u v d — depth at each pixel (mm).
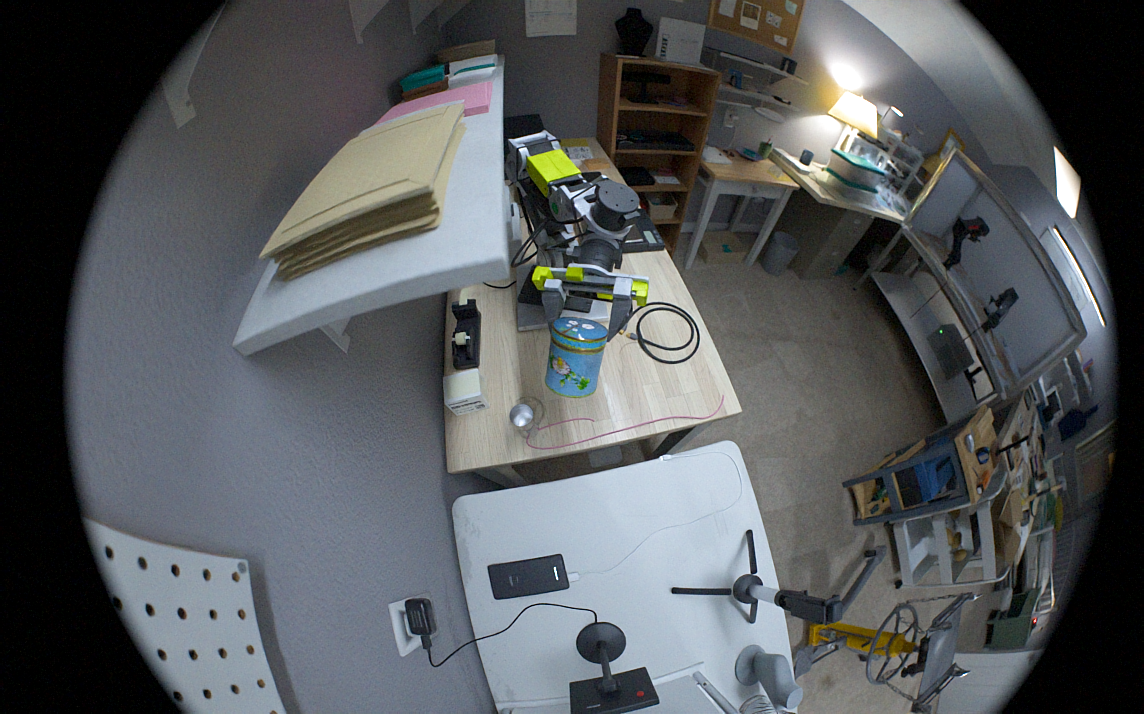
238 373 141
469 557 492
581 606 463
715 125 1308
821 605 222
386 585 272
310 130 190
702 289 1792
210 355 110
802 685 780
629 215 367
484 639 421
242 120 83
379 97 335
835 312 1797
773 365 1567
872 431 1392
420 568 366
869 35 493
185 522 61
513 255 788
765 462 1322
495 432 605
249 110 85
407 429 454
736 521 535
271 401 178
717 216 1959
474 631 427
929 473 774
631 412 634
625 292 401
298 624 123
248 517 122
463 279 168
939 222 1208
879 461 1306
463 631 410
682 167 1409
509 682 382
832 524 1167
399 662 220
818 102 1079
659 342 714
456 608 424
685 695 317
